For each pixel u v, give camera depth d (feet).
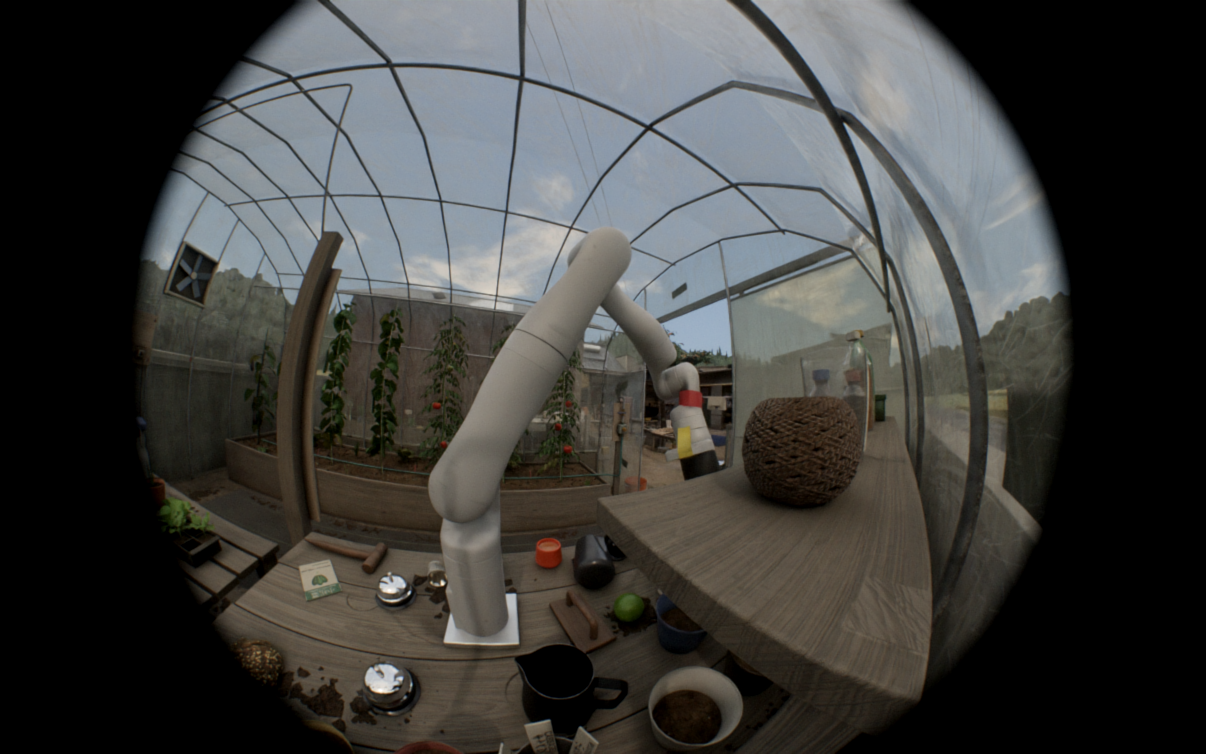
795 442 0.331
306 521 0.757
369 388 9.327
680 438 1.316
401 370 10.352
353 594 0.500
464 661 0.441
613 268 1.114
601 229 1.100
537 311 0.969
